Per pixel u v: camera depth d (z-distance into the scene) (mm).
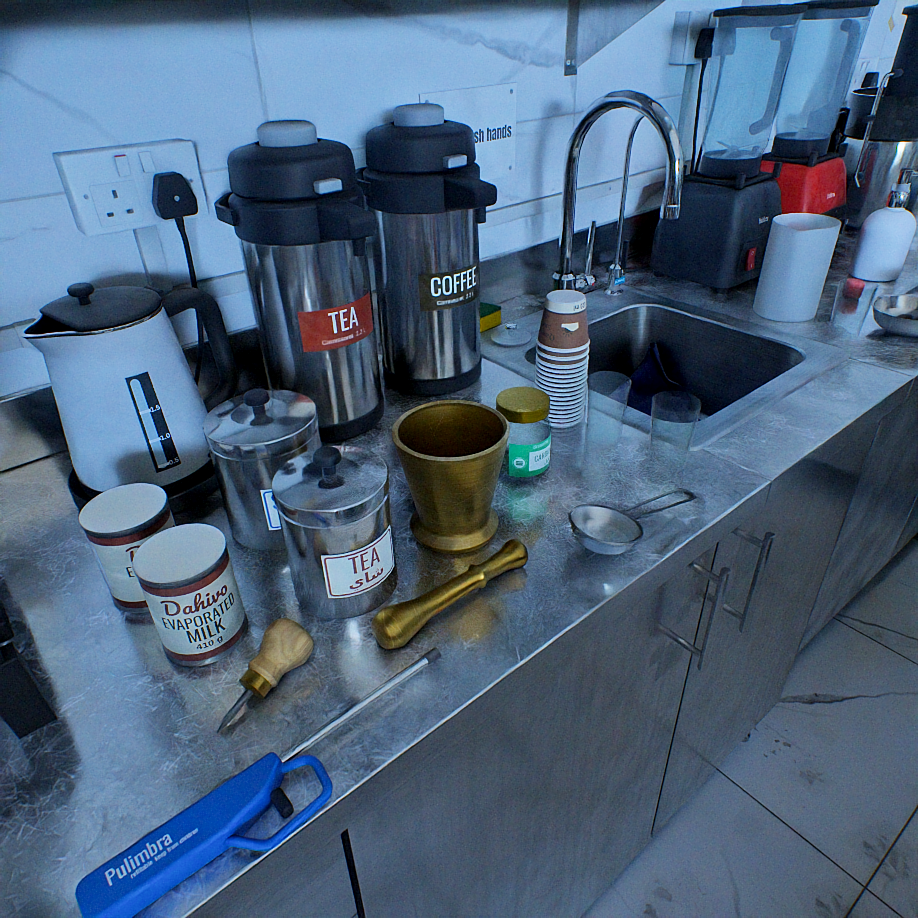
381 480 584
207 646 574
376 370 889
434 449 724
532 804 793
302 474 589
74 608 647
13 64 714
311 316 785
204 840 439
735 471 799
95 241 824
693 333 1207
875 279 1300
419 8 968
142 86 792
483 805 708
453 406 711
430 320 916
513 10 1067
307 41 888
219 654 585
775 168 1256
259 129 730
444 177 822
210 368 966
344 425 870
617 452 841
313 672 574
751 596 884
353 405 866
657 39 1294
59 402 711
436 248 866
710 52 1309
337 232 710
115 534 586
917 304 1132
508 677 568
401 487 793
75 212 781
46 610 646
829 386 965
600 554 685
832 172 1366
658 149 1425
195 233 894
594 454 839
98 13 741
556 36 1140
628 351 1286
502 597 639
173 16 785
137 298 712
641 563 672
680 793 1215
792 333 1121
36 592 667
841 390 954
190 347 935
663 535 707
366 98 970
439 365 954
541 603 631
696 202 1255
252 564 690
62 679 578
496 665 573
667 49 1322
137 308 693
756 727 1524
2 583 680
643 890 1255
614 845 1078
